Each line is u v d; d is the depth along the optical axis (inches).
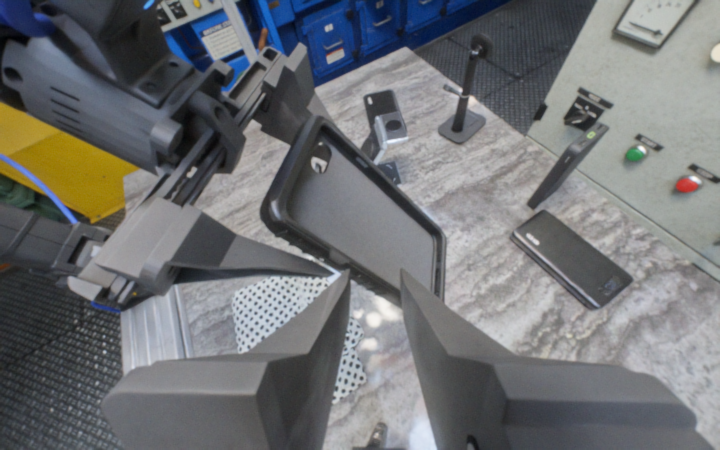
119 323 53.86
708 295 14.82
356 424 14.18
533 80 71.13
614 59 17.75
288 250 19.75
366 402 14.59
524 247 16.88
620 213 17.70
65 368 50.94
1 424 47.65
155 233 3.91
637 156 18.96
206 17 46.78
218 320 17.92
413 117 24.62
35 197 61.95
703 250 18.92
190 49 58.14
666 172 18.45
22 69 3.97
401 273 4.61
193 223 3.98
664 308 14.80
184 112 4.73
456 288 16.82
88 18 2.91
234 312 17.14
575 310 15.35
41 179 57.31
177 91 4.59
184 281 5.50
